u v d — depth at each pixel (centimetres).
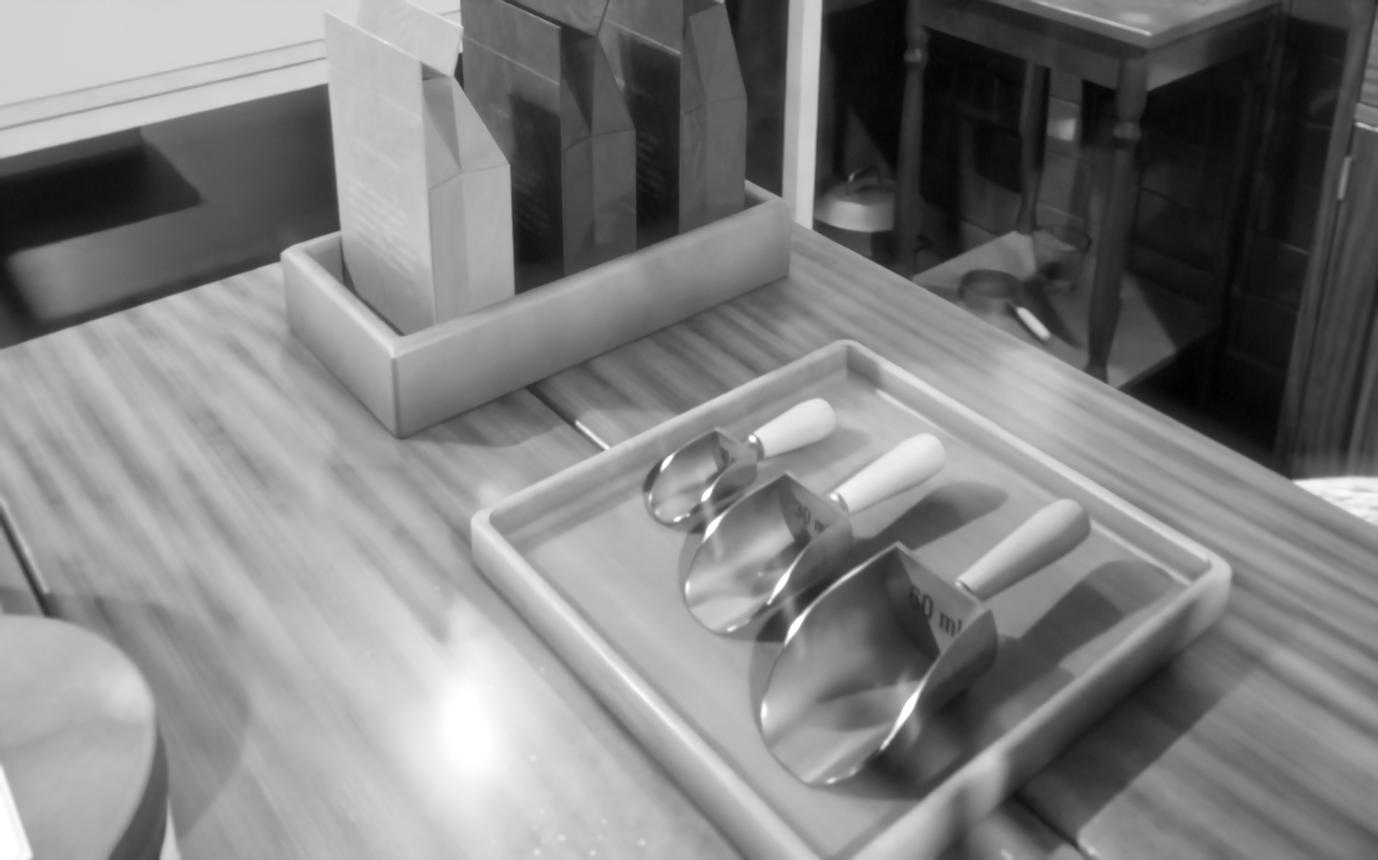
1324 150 199.8
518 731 44.4
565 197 63.6
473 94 68.5
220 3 127.3
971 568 47.1
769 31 233.2
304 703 45.5
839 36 245.1
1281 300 210.3
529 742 44.0
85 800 32.3
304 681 46.4
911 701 41.5
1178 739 44.2
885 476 52.4
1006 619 48.3
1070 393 62.8
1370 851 40.3
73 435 59.5
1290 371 164.4
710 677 45.7
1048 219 243.7
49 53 118.9
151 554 52.4
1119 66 175.5
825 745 42.9
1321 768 43.1
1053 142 239.3
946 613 45.2
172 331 67.7
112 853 31.0
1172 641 46.7
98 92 123.1
